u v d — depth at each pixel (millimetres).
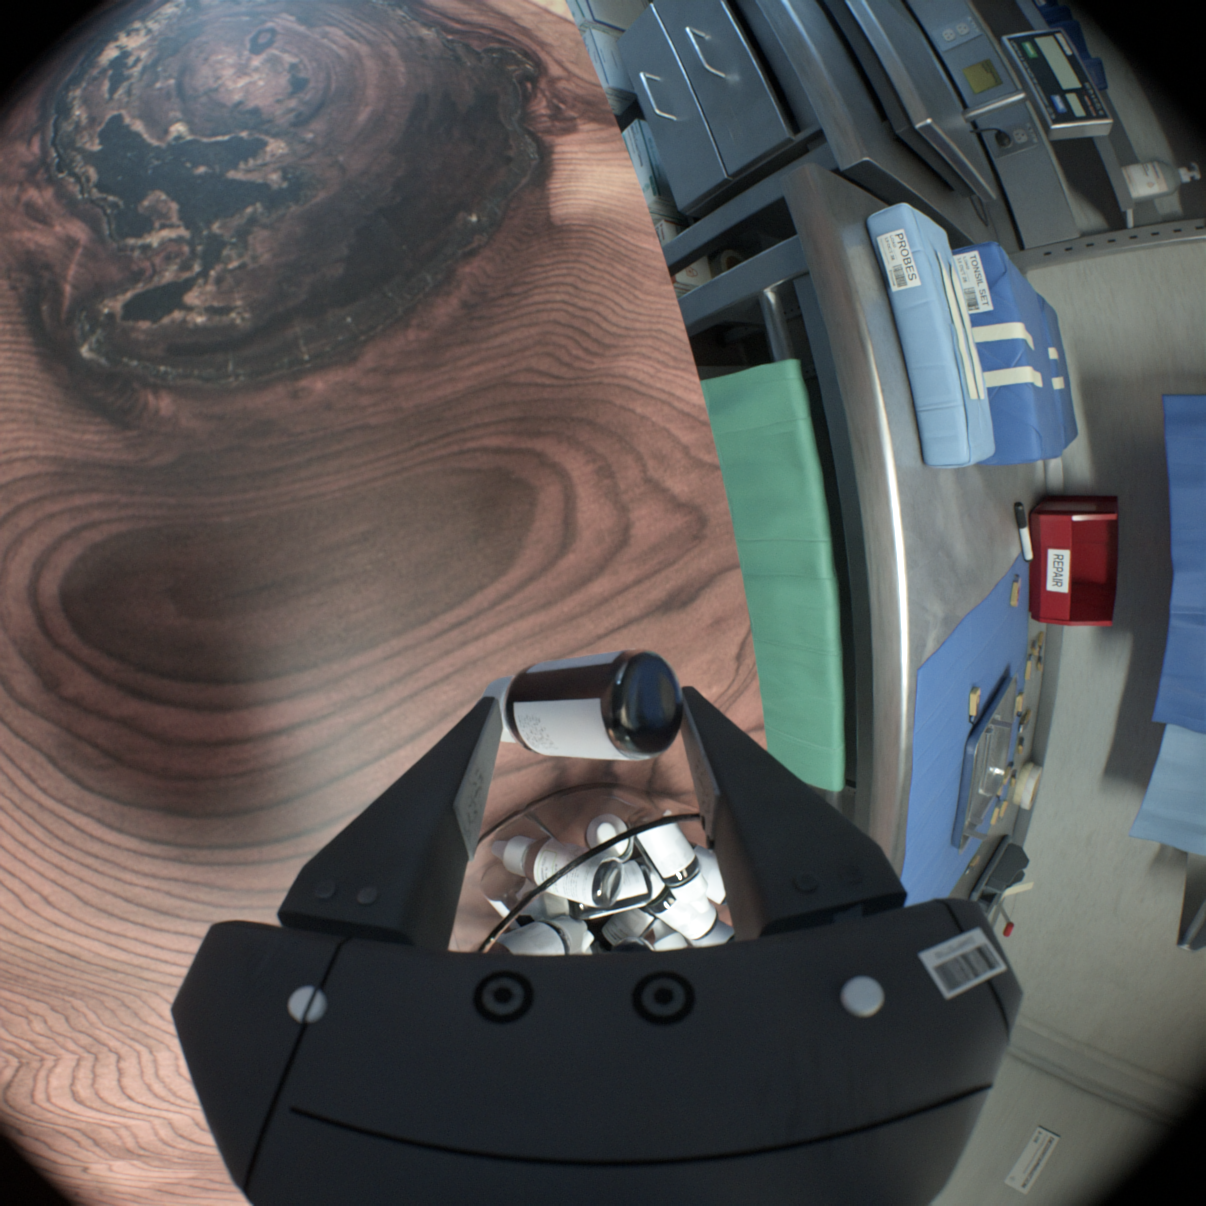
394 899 75
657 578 352
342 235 215
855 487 473
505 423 283
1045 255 577
